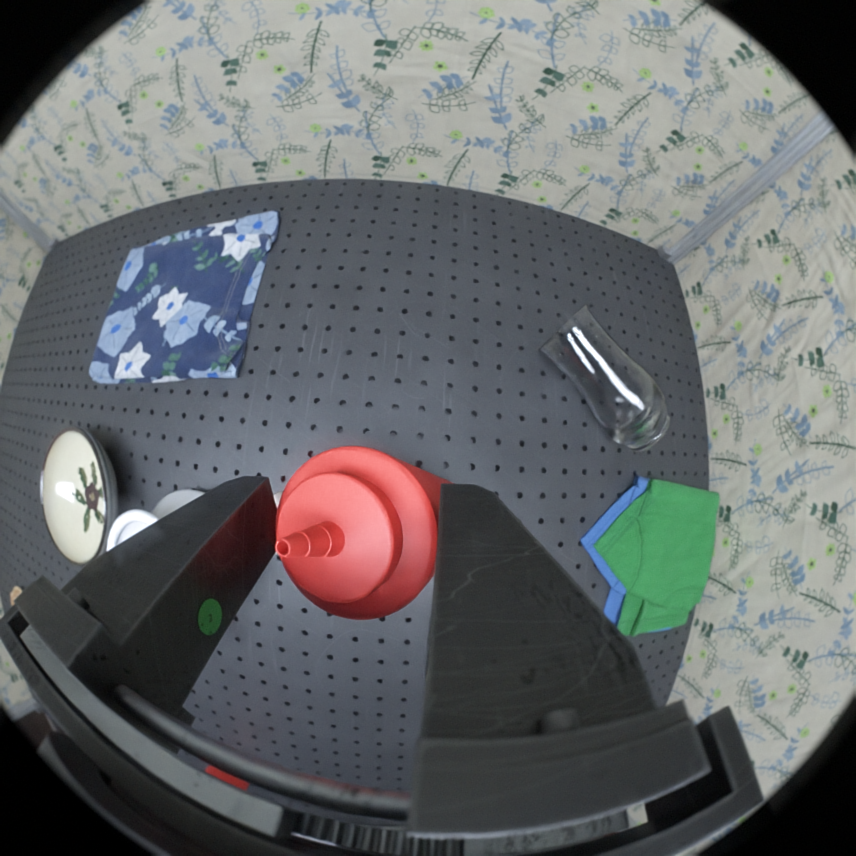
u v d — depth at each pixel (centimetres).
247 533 8.3
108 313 27.3
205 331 28.6
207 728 21.6
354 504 8.3
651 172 26.2
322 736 23.8
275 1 7.9
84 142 13.5
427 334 32.8
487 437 31.4
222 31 9.4
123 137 17.1
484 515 7.8
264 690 24.2
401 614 27.7
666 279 39.5
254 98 19.9
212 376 28.5
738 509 27.9
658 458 33.4
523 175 33.0
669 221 33.3
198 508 7.8
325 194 34.5
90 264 29.2
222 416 29.0
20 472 22.3
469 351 32.7
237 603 7.3
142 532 6.4
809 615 12.2
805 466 18.1
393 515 8.5
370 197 35.1
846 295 10.3
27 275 24.2
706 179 22.9
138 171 24.2
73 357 26.9
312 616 26.7
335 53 16.2
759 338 25.3
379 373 31.3
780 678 11.9
